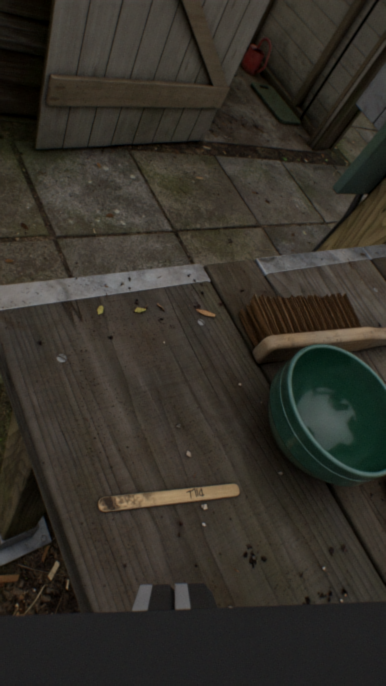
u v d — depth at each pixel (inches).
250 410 14.90
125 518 11.22
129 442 12.38
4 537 32.20
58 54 53.34
